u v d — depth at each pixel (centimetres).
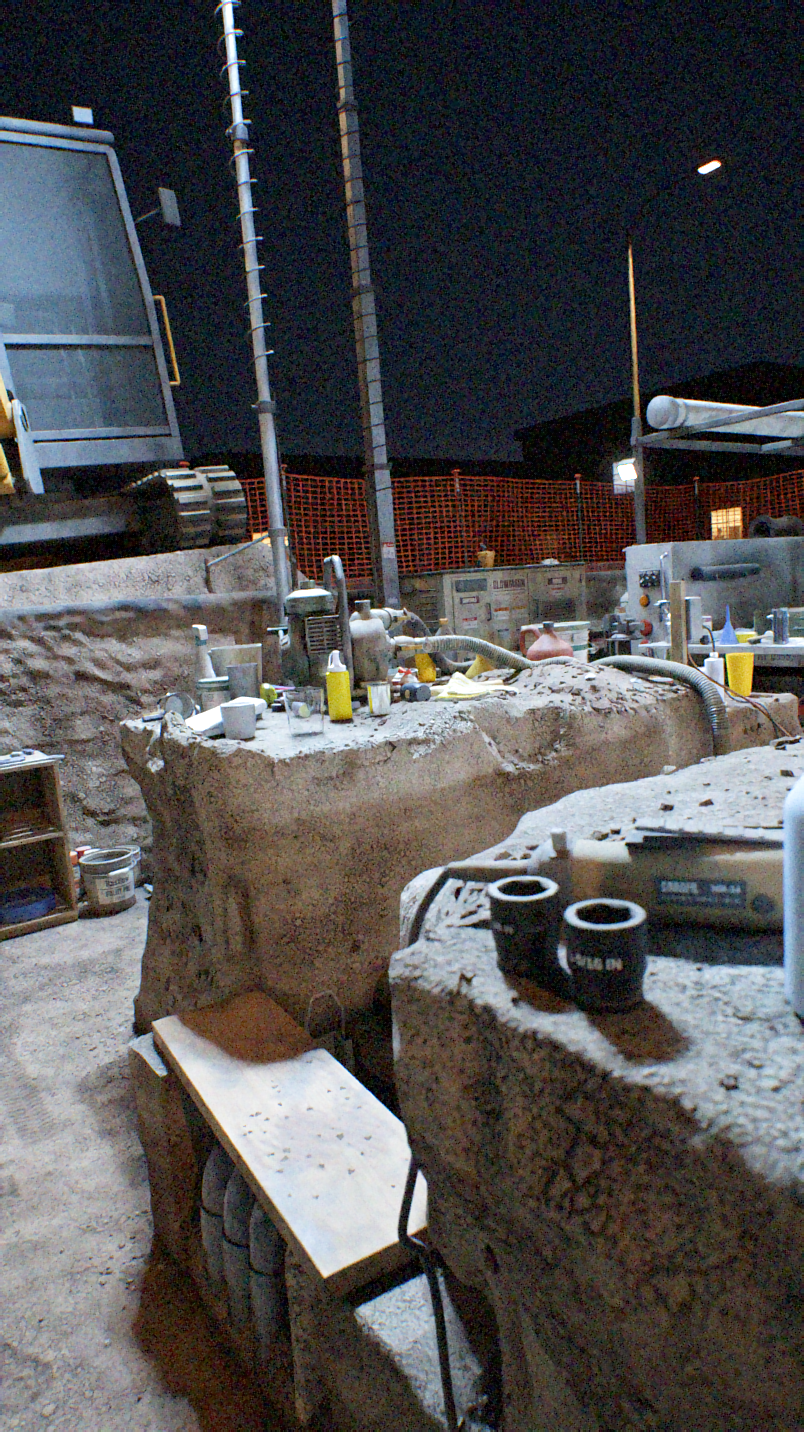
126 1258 171.3
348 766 185.4
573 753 213.3
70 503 505.0
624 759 222.5
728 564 566.8
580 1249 48.6
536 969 59.2
